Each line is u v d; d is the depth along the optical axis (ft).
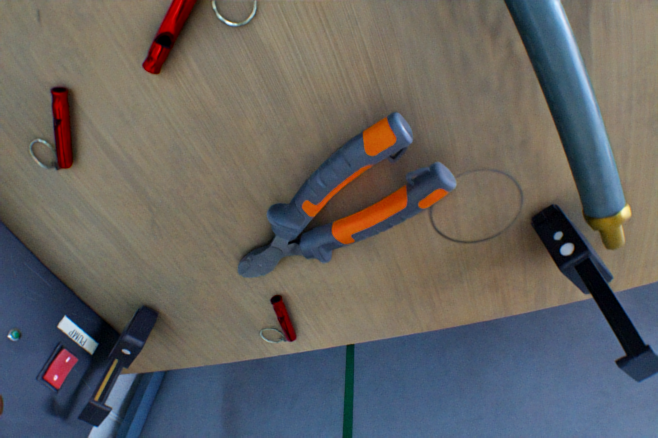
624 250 0.874
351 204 0.855
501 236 0.879
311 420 1.915
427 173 0.701
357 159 0.676
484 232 0.875
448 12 0.588
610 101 0.648
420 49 0.631
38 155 0.835
